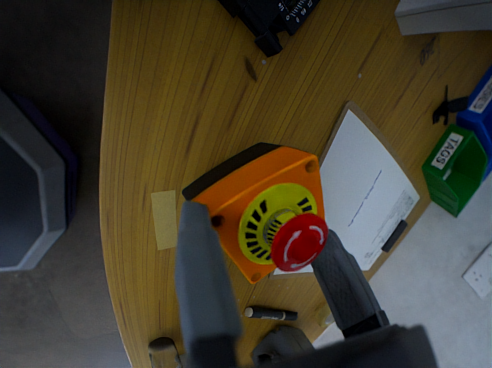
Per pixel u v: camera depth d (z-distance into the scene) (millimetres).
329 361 55
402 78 64
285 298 318
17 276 372
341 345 60
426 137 132
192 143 82
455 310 314
